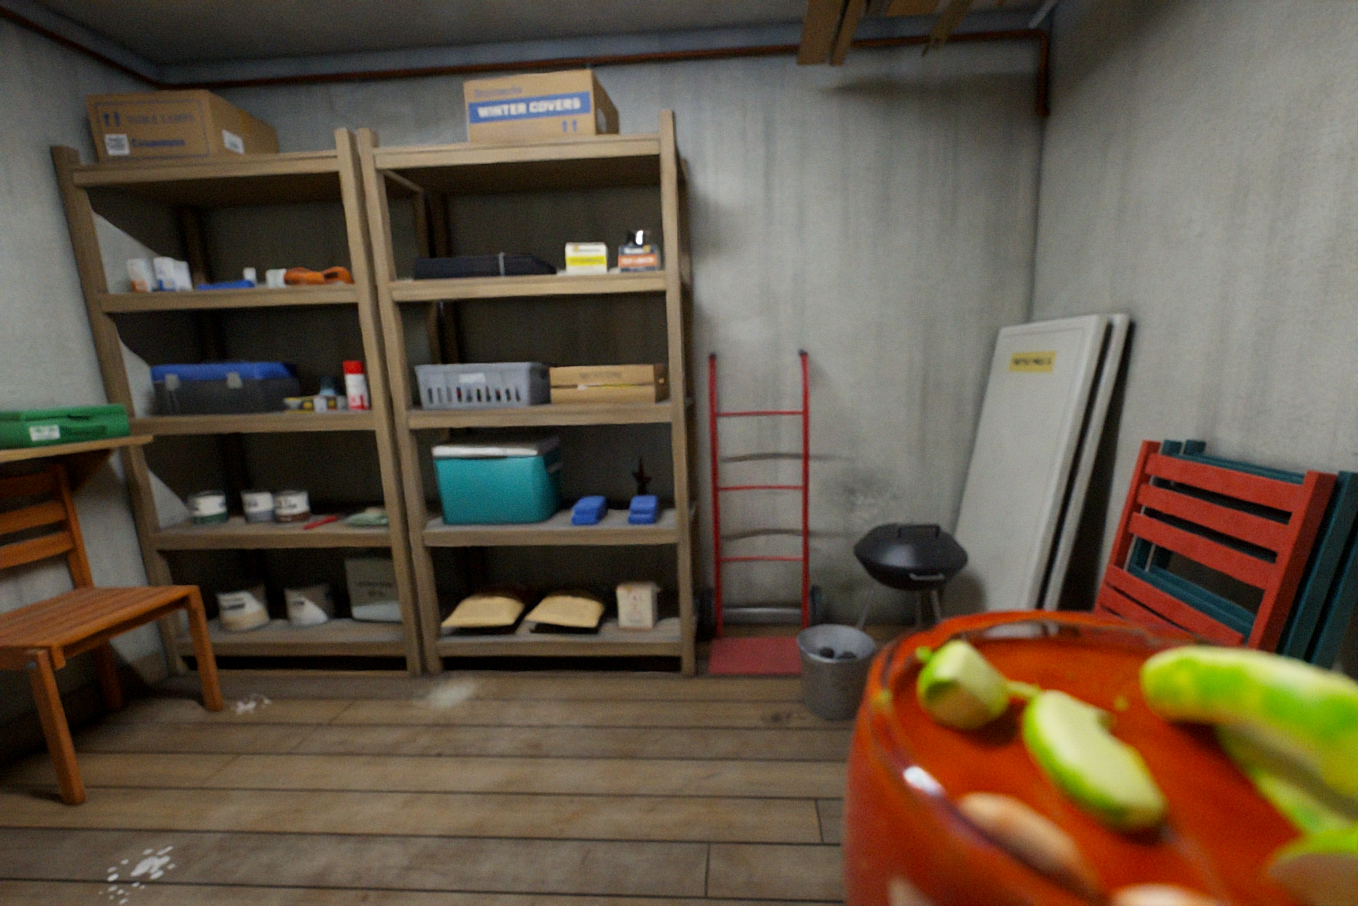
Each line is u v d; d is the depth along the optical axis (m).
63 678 1.871
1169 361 1.488
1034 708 0.112
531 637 2.112
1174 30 1.451
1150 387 1.559
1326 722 0.082
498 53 2.139
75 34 1.938
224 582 2.453
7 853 1.384
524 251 2.268
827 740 1.707
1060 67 1.966
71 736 1.837
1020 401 1.947
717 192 2.187
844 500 2.384
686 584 2.006
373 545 2.050
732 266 2.235
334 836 1.405
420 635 2.138
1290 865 0.078
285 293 1.897
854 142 2.127
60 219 1.885
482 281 1.851
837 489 2.377
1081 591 1.898
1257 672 0.092
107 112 1.858
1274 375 1.195
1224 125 1.307
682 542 1.978
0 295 1.729
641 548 2.475
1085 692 0.127
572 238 2.249
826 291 2.232
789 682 2.023
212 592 2.398
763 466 2.377
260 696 2.035
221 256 2.340
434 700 1.977
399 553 2.046
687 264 2.195
